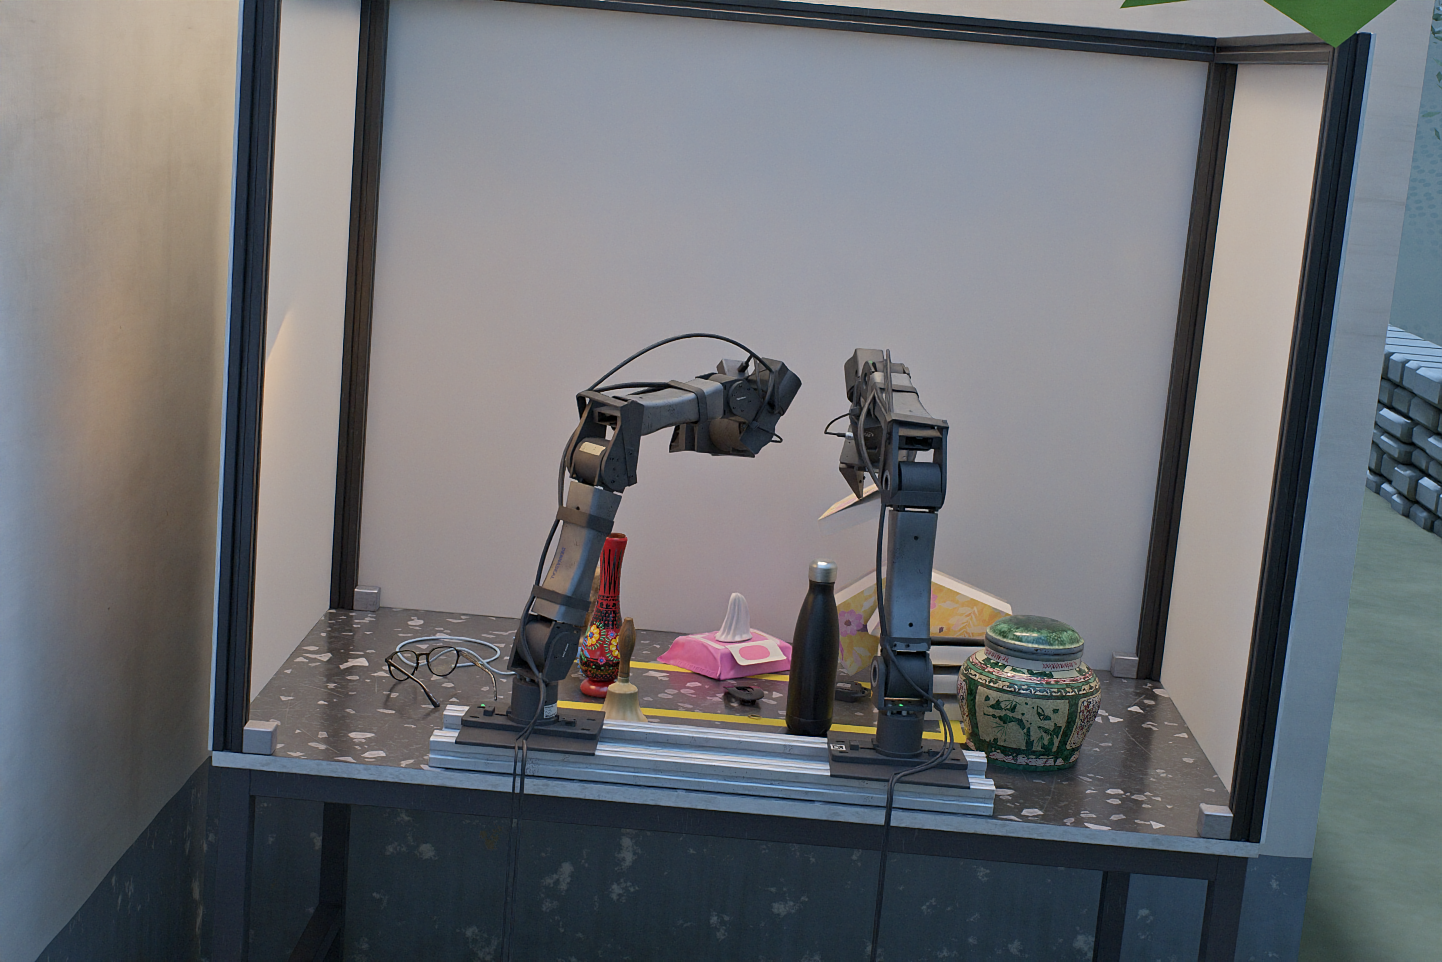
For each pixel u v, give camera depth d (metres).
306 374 3.358
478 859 3.954
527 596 3.751
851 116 3.587
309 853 3.962
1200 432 3.561
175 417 3.511
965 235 3.619
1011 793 3.059
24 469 2.821
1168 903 3.930
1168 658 3.659
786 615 3.747
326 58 3.300
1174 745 3.353
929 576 3.006
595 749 2.949
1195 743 3.373
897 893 3.941
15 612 2.837
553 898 3.964
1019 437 3.681
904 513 2.982
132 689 3.410
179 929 3.831
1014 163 3.596
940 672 3.392
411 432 3.701
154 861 3.631
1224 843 2.943
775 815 2.950
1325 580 3.810
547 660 2.977
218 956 3.015
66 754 3.100
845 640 3.548
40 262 2.806
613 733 3.069
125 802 3.428
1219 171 3.552
